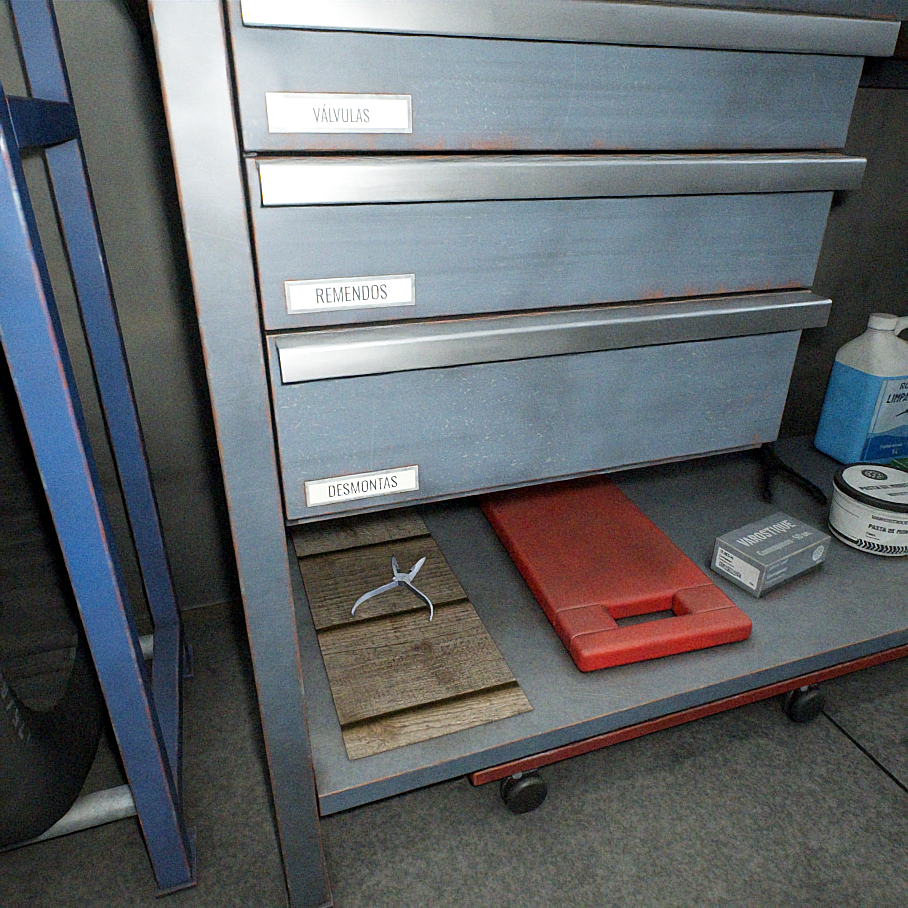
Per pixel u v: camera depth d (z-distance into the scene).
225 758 0.932
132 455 0.895
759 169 0.520
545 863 0.804
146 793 0.702
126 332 0.993
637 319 0.540
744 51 0.509
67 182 0.749
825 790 0.895
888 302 1.468
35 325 0.494
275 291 0.468
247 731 0.973
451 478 0.578
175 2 0.385
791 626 0.920
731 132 0.532
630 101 0.496
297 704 0.624
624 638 0.844
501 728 0.761
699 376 0.622
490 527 1.137
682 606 0.913
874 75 1.131
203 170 0.424
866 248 1.387
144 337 1.004
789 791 0.893
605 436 0.615
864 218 1.354
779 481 1.292
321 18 0.386
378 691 0.806
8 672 0.919
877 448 1.323
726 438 0.665
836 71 0.541
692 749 0.952
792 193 0.574
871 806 0.875
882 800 0.883
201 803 0.870
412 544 1.085
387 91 0.440
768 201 0.569
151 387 1.037
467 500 1.217
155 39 0.390
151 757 0.686
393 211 0.472
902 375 1.261
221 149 0.423
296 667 0.607
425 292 0.504
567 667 0.847
